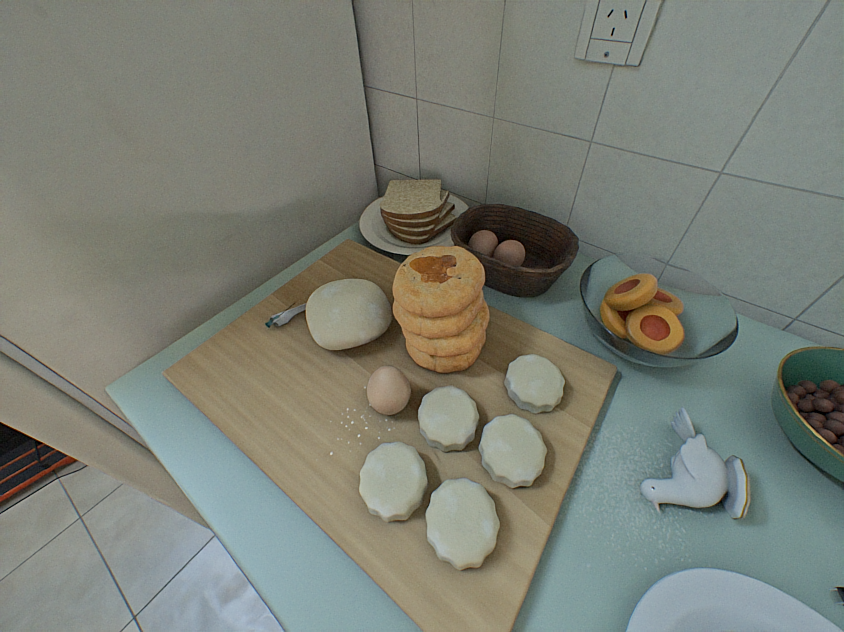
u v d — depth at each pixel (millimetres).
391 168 756
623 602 282
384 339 440
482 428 361
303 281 514
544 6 434
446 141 632
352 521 308
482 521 284
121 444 556
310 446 352
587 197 535
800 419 315
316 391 393
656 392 402
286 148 564
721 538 310
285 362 420
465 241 545
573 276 533
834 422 333
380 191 821
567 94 472
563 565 297
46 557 952
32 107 350
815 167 376
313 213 660
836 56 331
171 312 529
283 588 291
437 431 336
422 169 704
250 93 489
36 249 391
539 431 358
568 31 433
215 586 894
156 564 929
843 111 345
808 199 392
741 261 461
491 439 329
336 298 414
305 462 342
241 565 303
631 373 419
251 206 558
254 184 547
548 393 359
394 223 574
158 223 467
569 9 421
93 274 437
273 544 312
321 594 288
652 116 430
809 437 314
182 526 982
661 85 409
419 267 372
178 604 875
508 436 329
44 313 419
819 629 262
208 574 910
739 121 388
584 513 322
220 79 455
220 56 446
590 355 418
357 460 342
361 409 378
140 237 458
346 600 285
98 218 419
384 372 342
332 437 358
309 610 282
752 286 470
